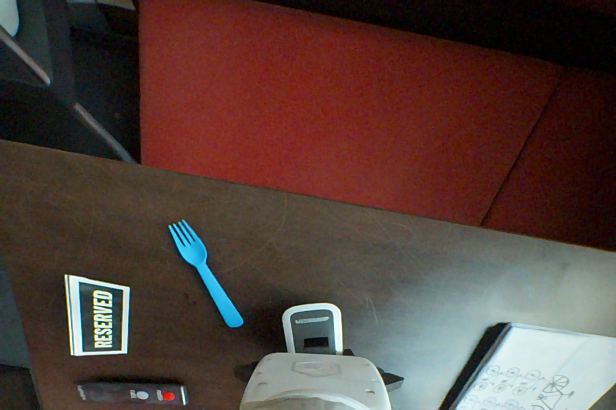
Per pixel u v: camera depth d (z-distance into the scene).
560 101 0.373
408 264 0.249
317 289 0.265
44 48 0.318
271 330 0.289
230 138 0.409
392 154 0.408
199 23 0.352
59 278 0.272
